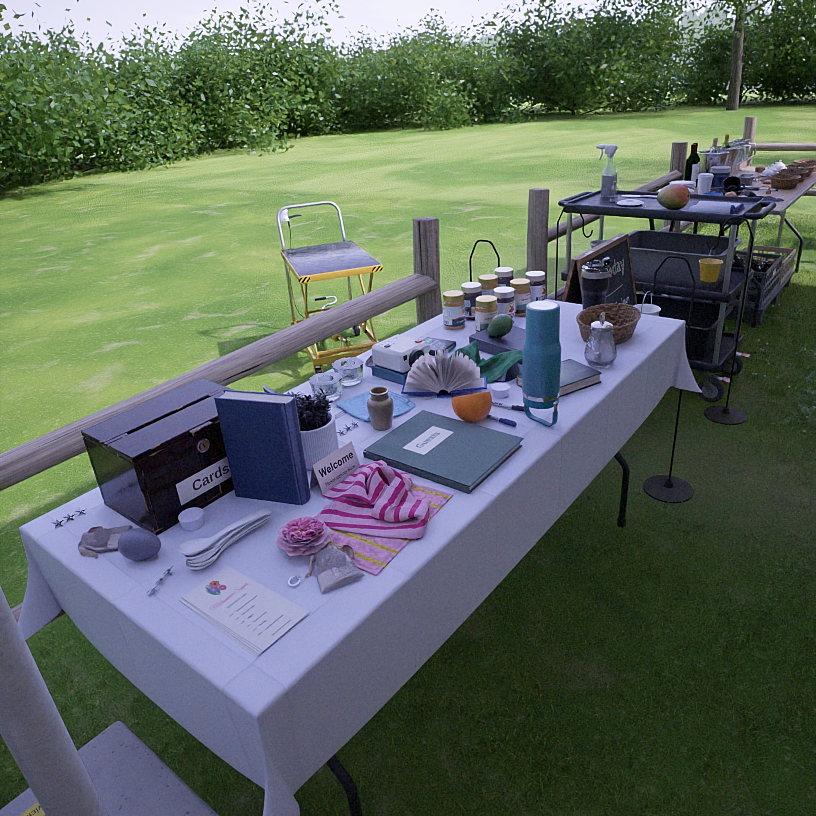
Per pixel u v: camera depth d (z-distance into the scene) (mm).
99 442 1268
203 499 1350
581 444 1639
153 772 1229
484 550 1337
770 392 3242
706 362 3139
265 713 905
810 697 1671
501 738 1642
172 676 1061
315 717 1011
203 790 1564
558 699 1734
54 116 12116
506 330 1957
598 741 1613
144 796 1185
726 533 2296
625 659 1835
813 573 2081
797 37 23435
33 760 595
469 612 1351
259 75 19356
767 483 2541
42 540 1288
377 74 23319
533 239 3374
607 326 1804
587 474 1726
